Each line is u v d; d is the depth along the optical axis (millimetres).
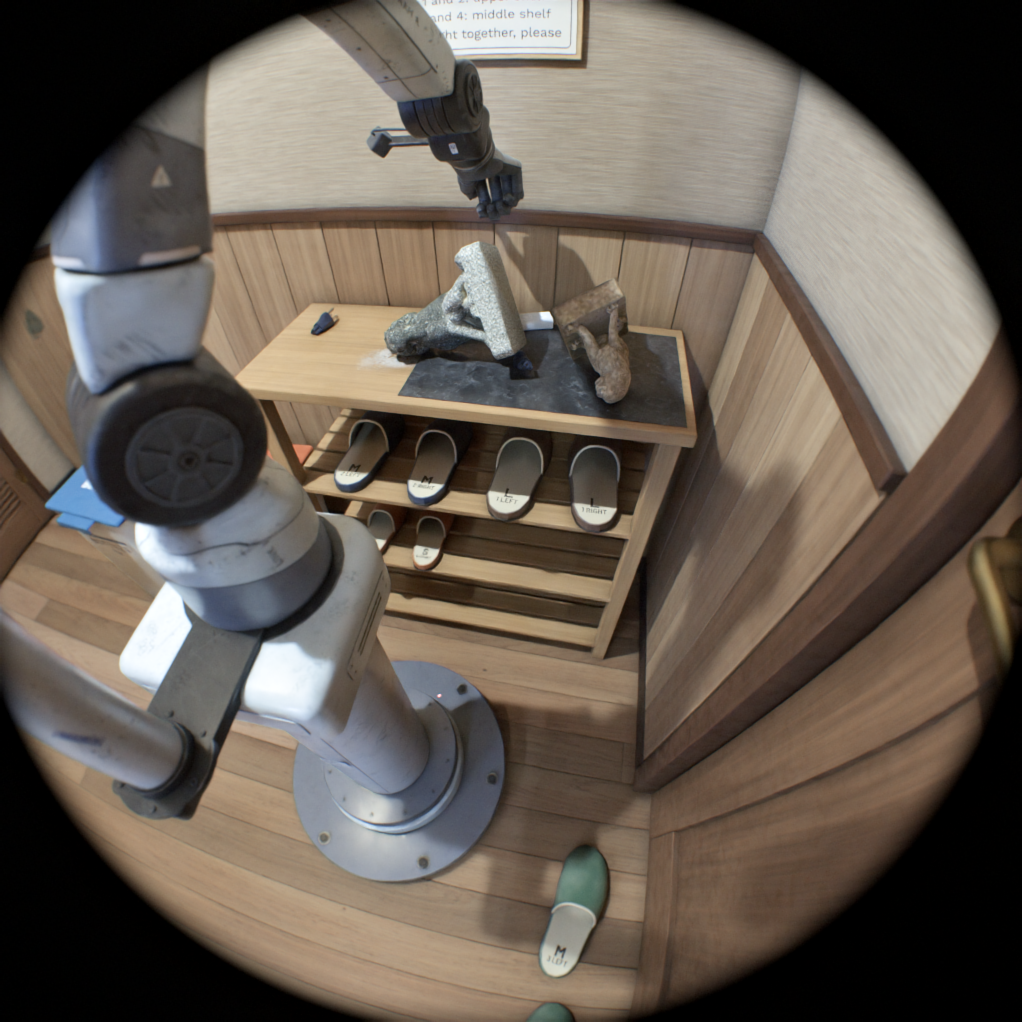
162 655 390
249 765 1024
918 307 303
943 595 287
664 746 811
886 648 341
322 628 410
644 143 614
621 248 727
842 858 337
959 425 248
